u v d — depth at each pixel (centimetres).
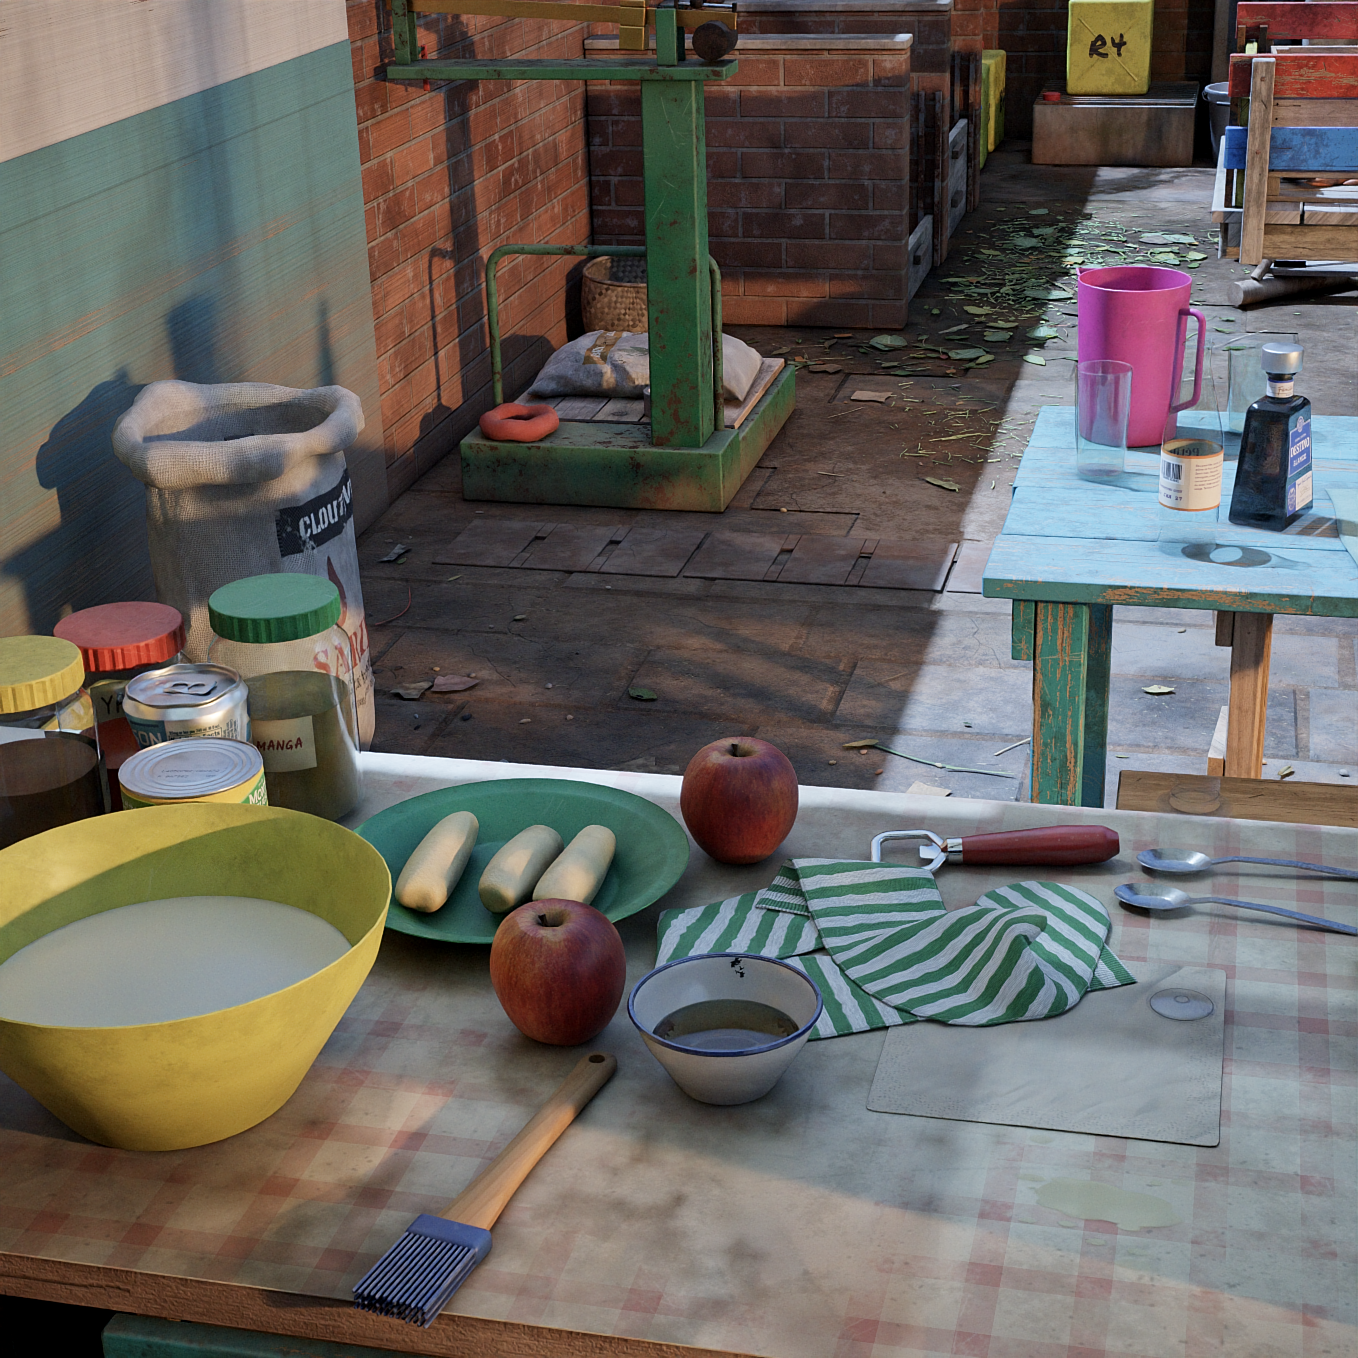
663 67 432.6
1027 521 232.5
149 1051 97.4
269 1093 104.6
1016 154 827.2
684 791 128.5
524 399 499.4
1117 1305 93.0
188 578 324.3
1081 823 133.5
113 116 347.6
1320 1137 103.5
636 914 124.9
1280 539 225.1
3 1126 107.6
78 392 341.9
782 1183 101.5
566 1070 110.6
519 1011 110.3
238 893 116.3
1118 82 805.1
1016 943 114.0
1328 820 232.2
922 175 655.6
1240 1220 98.0
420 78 444.6
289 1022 100.3
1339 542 223.8
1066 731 225.7
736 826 126.8
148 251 360.9
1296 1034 111.6
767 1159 103.2
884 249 588.5
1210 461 217.5
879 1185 101.1
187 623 326.4
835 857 130.5
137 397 336.3
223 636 131.4
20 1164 104.7
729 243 597.8
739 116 584.3
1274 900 124.2
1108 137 797.5
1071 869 128.2
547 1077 110.1
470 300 514.3
